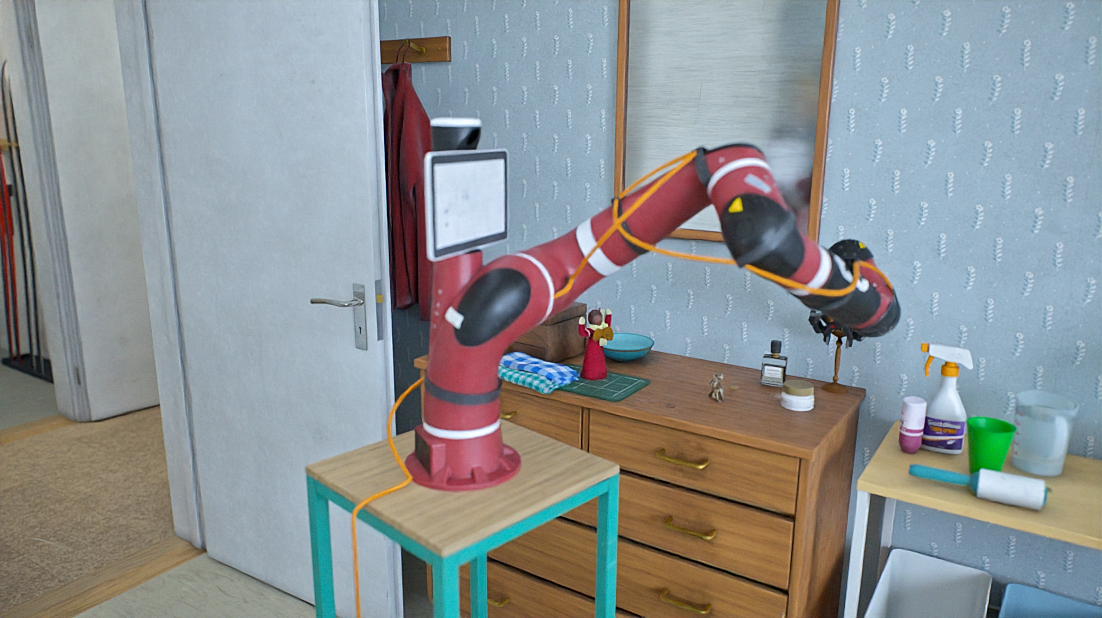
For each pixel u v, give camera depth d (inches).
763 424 62.72
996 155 62.82
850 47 67.29
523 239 90.46
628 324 84.82
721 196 48.27
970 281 65.58
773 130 71.81
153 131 93.97
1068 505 54.72
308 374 86.42
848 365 72.53
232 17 81.68
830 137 69.60
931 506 55.73
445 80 92.37
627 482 68.11
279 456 92.06
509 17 85.80
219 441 97.92
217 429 97.64
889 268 68.94
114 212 147.93
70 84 139.14
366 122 74.75
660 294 81.97
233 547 100.90
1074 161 60.05
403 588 98.49
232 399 94.76
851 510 74.99
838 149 69.41
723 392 70.11
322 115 77.61
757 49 71.23
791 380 67.47
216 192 88.67
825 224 71.27
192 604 94.91
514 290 49.58
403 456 57.07
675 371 75.93
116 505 119.06
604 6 79.29
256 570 99.17
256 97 82.13
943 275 66.64
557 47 83.19
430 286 93.71
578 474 54.37
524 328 51.34
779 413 65.13
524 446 58.99
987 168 63.34
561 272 54.21
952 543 70.40
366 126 74.84
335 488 52.77
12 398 164.11
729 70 73.01
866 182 68.64
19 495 121.98
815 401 68.01
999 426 59.17
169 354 102.45
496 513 48.87
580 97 82.80
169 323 100.14
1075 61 58.84
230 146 85.85
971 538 69.42
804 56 69.09
